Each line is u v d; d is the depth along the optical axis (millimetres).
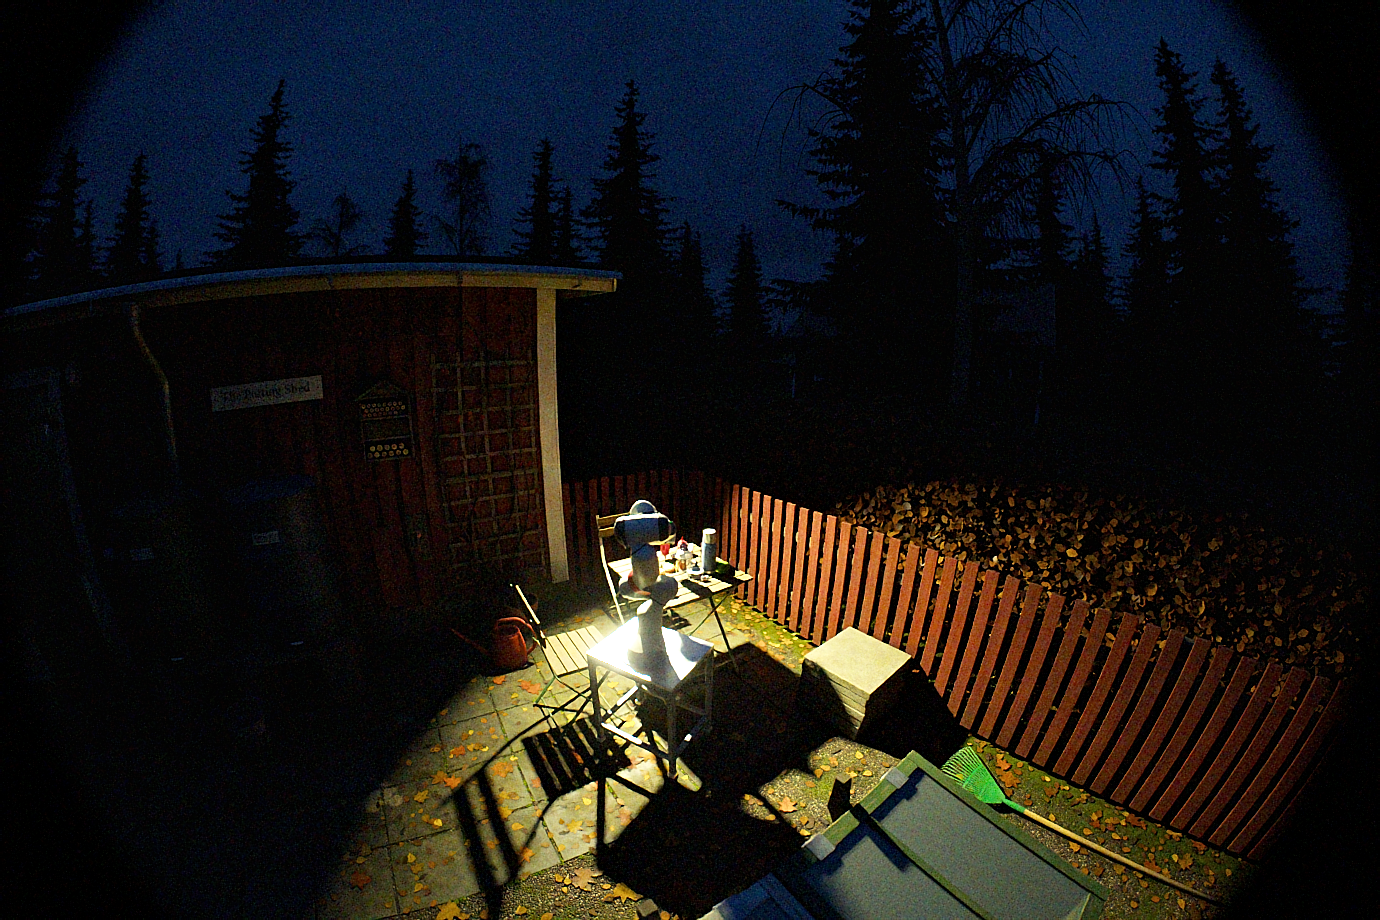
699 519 3868
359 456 2487
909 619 2943
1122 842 989
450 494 2885
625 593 1821
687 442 5037
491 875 1223
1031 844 789
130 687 1412
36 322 847
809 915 713
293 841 1076
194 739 1334
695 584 2411
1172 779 980
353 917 867
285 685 1964
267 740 1474
